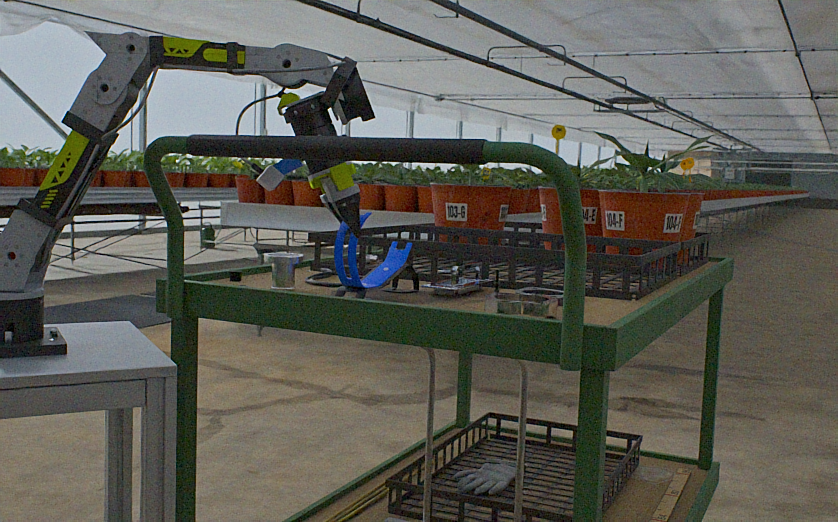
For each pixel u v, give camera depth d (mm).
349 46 12767
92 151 1191
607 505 1836
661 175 1754
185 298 1307
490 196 1945
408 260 1523
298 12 10169
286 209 4808
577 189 974
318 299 1205
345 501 1835
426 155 1012
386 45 12463
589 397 1064
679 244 1694
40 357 1191
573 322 1025
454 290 1313
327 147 1068
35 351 1195
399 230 1936
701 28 10248
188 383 1345
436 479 1988
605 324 1127
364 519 1743
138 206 8145
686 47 11730
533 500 1869
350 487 1893
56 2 10075
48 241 1203
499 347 1094
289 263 1308
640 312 1161
